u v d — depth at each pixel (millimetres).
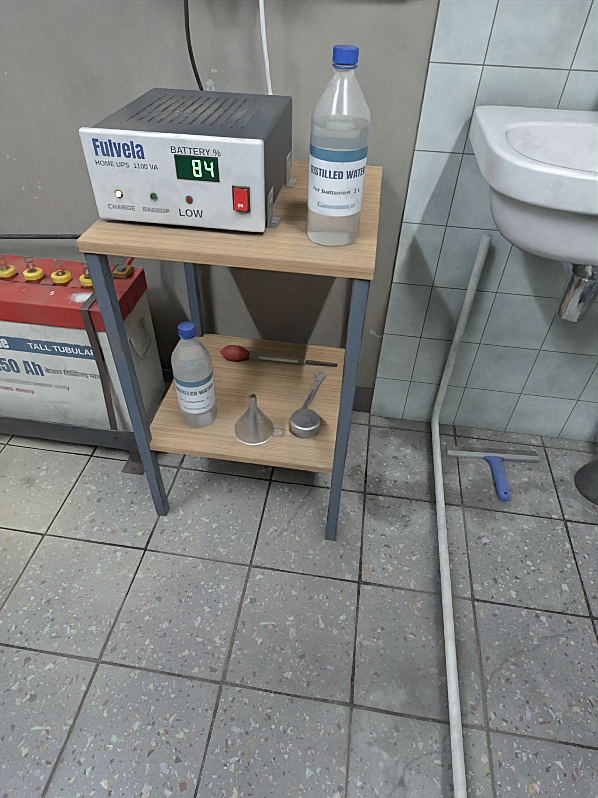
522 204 758
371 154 1053
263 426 1086
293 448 1085
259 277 1286
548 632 1067
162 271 1318
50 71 1039
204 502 1289
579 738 927
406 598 1115
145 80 1024
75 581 1126
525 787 872
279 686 979
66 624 1057
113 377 1206
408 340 1334
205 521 1248
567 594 1130
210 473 1358
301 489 1326
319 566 1166
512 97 942
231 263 753
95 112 1080
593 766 896
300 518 1260
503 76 922
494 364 1344
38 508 1265
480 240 1129
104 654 1015
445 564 1111
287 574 1150
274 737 918
